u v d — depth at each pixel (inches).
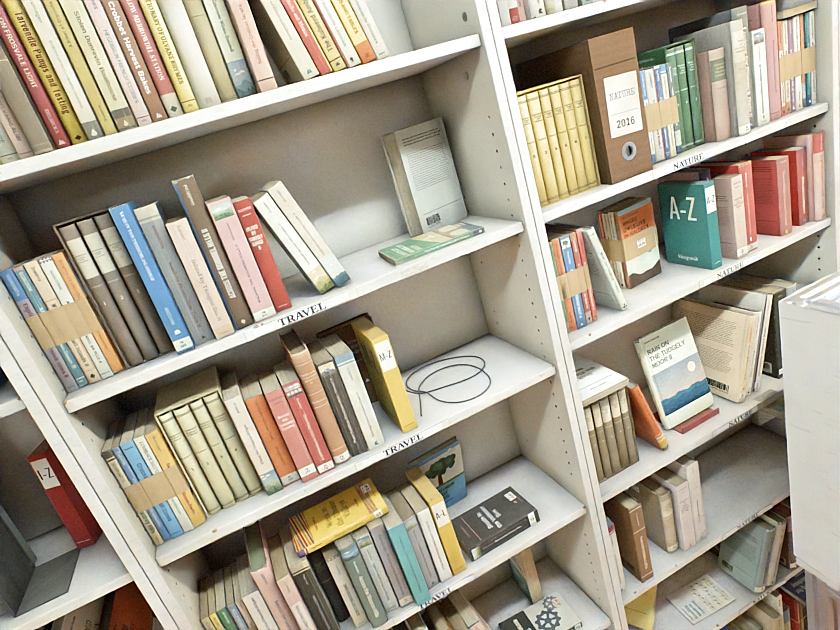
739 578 62.28
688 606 61.75
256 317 33.74
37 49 27.25
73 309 30.66
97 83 27.90
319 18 31.28
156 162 38.36
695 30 45.89
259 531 41.78
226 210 31.75
